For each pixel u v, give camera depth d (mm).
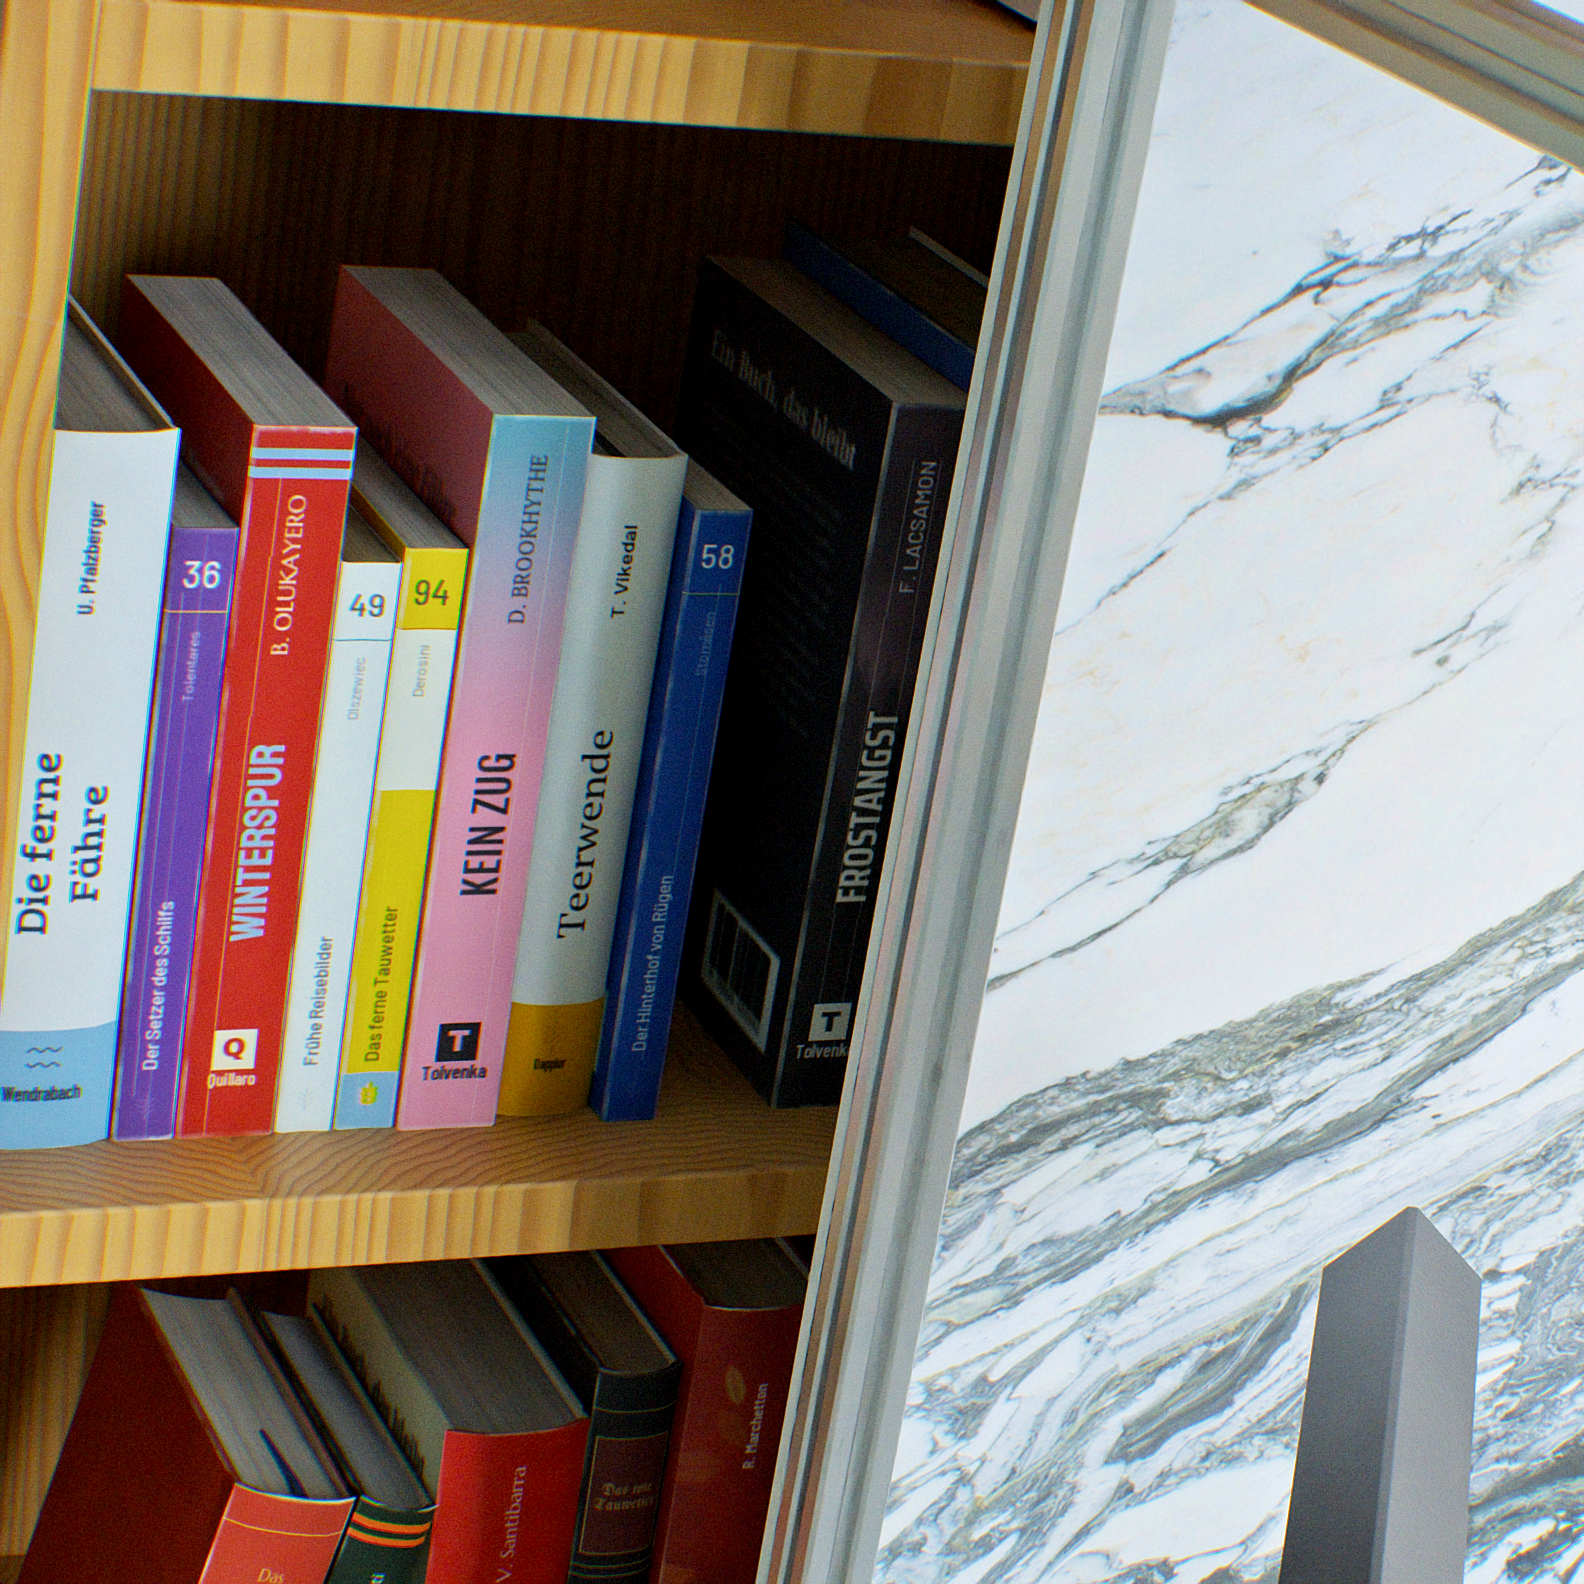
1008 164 1346
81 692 980
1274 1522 1085
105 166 1200
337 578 1003
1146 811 966
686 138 1287
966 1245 997
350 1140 1066
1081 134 859
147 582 979
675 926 1089
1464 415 960
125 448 960
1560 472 980
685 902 1087
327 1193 1036
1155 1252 1025
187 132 1208
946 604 914
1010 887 957
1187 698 958
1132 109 862
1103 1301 1024
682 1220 1091
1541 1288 1093
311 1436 1155
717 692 1065
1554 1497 1130
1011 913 961
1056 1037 982
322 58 907
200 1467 1128
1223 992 1000
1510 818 1018
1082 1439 1041
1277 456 940
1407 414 952
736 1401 1167
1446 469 964
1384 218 926
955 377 1085
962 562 906
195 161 1213
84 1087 1027
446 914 1056
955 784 914
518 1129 1091
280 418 984
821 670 1098
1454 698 994
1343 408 943
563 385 1089
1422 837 1008
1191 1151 1017
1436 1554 781
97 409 980
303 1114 1064
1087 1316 1024
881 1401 981
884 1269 963
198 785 1008
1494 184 936
